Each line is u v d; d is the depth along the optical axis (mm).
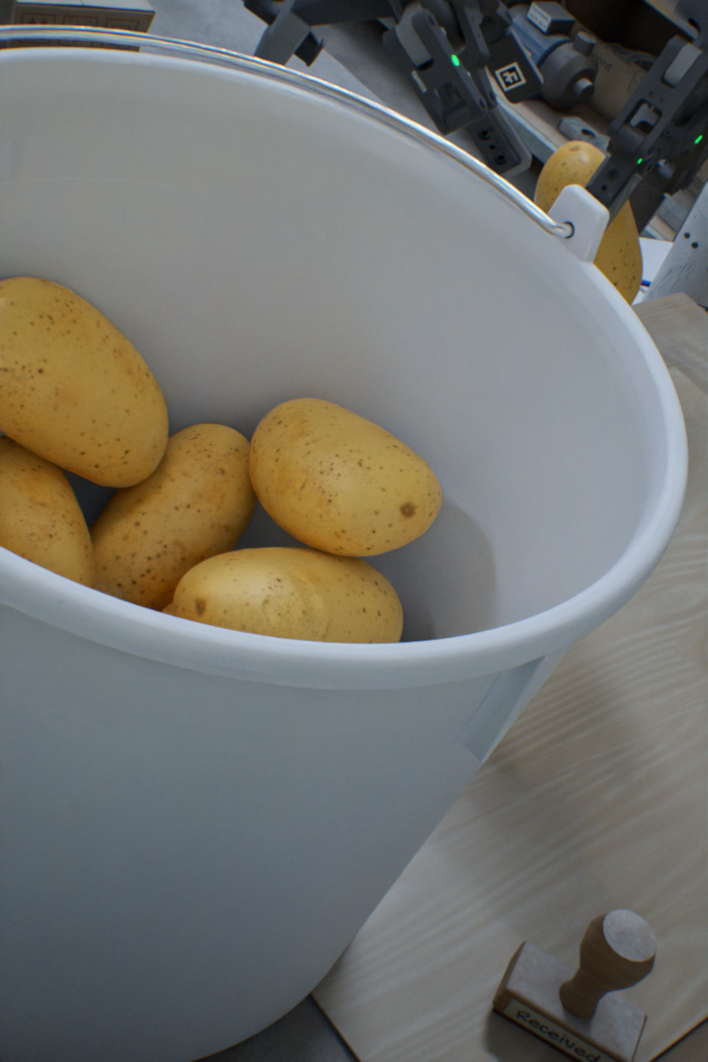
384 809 476
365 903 559
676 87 767
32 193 593
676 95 765
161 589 633
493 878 714
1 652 401
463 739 462
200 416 695
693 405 1081
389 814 482
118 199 614
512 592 608
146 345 667
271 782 434
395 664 392
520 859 728
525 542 604
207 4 3287
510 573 612
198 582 570
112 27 2071
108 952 506
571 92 2990
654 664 863
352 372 662
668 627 891
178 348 671
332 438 606
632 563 451
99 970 516
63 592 372
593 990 634
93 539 637
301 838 467
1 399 583
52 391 588
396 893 689
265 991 570
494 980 673
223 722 408
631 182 799
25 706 414
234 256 642
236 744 416
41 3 1993
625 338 551
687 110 800
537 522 597
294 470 601
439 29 724
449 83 768
